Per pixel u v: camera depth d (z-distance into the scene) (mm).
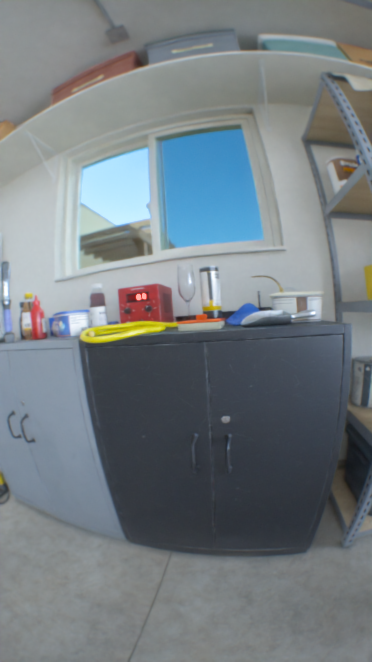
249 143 929
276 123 818
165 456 632
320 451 533
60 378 682
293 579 472
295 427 543
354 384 803
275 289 940
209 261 987
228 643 264
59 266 1204
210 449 600
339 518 649
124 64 623
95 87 632
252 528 603
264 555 616
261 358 545
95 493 720
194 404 594
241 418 572
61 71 661
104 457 682
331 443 525
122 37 501
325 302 897
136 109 850
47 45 417
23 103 808
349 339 491
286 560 569
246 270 957
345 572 417
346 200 697
